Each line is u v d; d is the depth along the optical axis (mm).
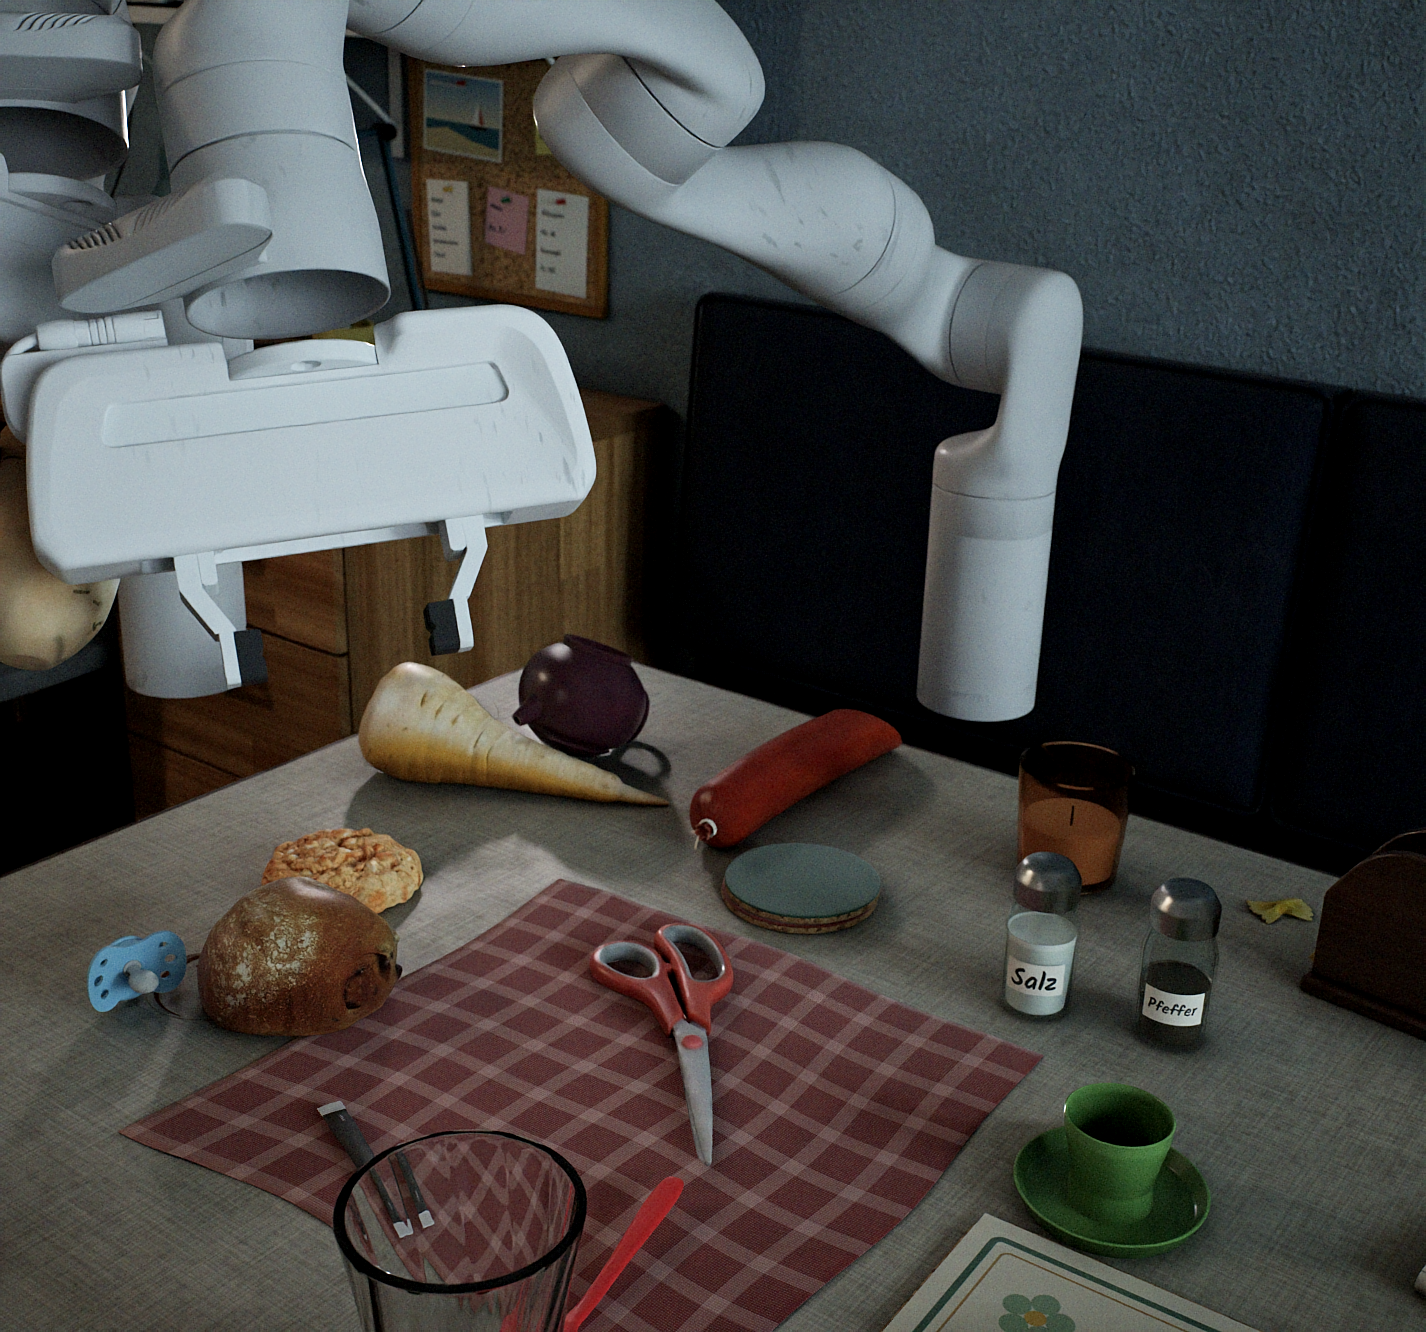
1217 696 1829
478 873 1088
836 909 1034
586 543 2262
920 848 1140
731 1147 838
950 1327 725
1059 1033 941
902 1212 797
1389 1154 852
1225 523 1790
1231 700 1823
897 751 1285
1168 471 1816
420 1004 945
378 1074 884
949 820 1180
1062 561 1902
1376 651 1723
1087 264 1937
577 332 2399
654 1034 926
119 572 628
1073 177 1919
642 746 1277
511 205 2396
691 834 1147
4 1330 711
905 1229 788
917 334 1243
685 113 904
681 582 2236
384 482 637
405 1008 941
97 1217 777
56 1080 871
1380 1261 779
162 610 1305
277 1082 874
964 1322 728
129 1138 830
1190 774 1871
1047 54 1899
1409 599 1697
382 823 1147
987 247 2003
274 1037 913
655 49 854
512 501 649
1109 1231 788
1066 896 925
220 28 628
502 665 2184
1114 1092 818
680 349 2302
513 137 2363
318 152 633
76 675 2224
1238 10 1769
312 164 629
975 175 1988
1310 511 1757
